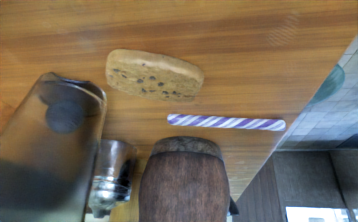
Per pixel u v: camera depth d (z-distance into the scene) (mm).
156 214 221
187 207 218
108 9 114
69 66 159
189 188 226
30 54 149
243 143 289
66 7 114
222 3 108
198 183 232
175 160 248
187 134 269
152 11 115
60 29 128
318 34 122
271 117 218
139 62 135
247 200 2654
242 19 116
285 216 2552
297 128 2311
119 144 299
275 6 108
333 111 1946
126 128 261
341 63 1384
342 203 2541
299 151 2954
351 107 1869
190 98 168
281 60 143
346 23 115
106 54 146
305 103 190
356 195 2538
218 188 241
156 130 262
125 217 334
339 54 136
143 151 343
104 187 264
